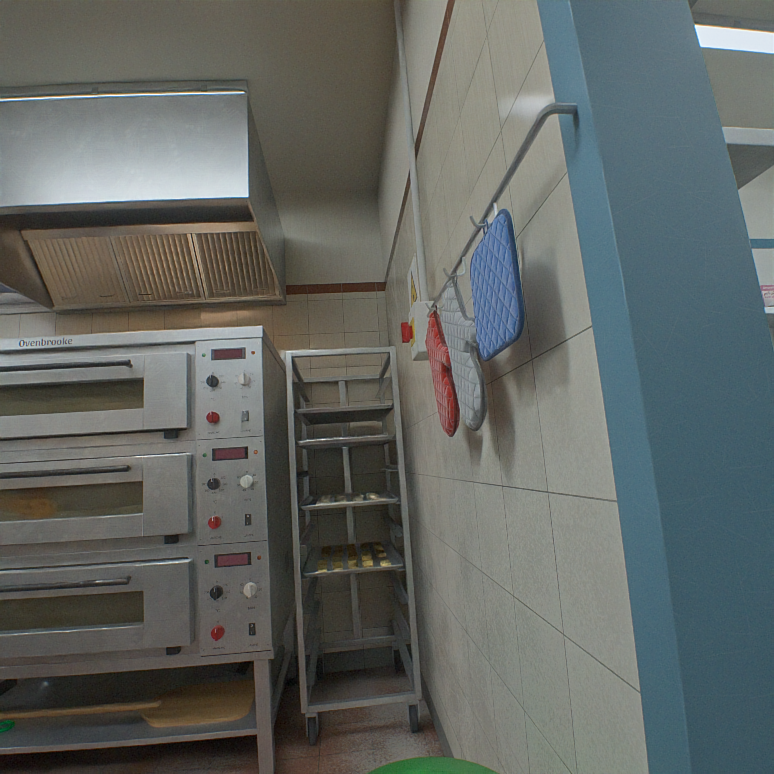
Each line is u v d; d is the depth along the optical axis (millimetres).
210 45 1742
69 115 1551
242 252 2384
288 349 2597
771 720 401
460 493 1192
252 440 1630
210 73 1873
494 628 960
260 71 1886
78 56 1725
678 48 521
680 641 405
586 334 546
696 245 476
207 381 1628
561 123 558
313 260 2699
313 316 2642
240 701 1708
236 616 1527
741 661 407
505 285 622
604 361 501
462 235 1042
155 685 1896
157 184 1537
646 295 460
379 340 2654
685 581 415
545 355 659
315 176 2636
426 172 1381
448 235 1167
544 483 685
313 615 2132
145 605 1486
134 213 2307
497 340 667
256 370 1672
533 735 766
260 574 1557
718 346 459
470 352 817
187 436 1640
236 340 1684
